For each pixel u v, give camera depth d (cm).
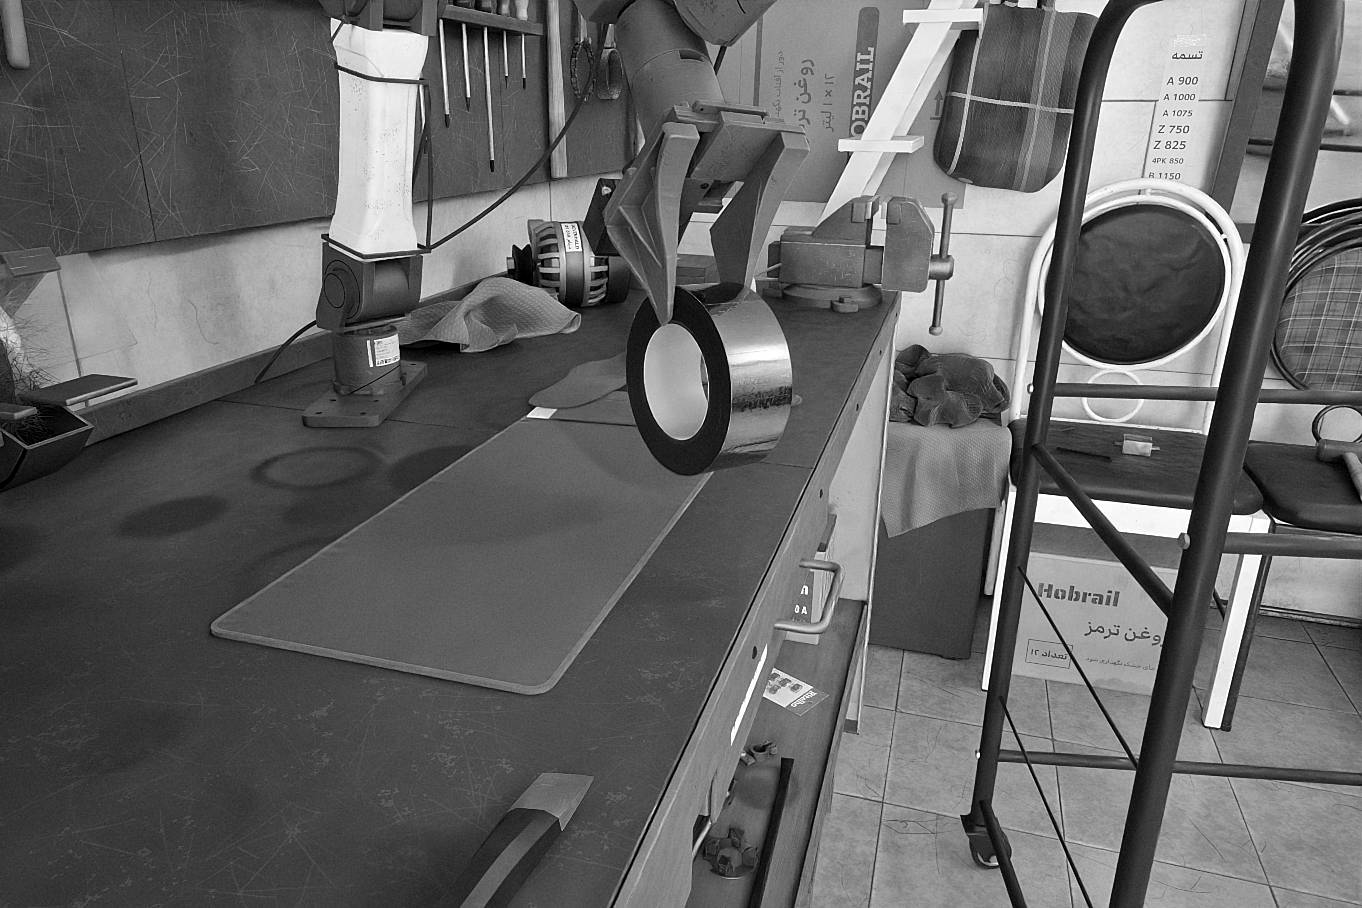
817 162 227.4
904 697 197.5
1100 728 188.9
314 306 110.9
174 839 38.5
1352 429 214.4
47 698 47.4
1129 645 197.1
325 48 102.5
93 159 77.4
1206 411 208.3
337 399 91.8
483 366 108.4
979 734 186.3
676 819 41.5
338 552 62.2
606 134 181.9
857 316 137.6
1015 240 221.3
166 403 88.8
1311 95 69.2
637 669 50.2
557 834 37.5
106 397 85.3
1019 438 201.8
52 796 40.8
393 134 83.1
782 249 146.1
